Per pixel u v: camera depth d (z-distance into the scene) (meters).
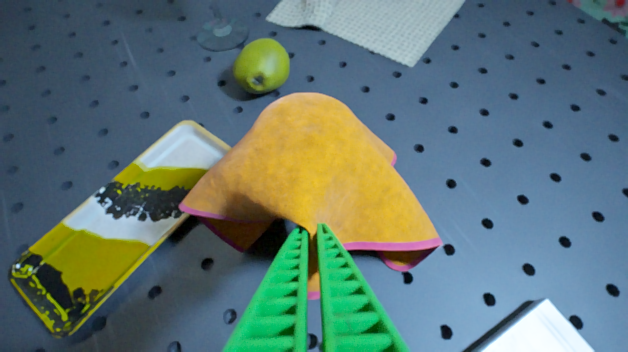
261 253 0.304
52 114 0.392
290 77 0.417
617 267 0.293
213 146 0.353
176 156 0.352
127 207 0.322
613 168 0.344
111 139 0.372
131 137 0.373
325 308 0.086
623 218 0.316
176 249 0.307
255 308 0.088
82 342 0.268
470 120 0.379
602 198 0.327
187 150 0.356
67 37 0.464
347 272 0.107
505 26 0.463
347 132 0.172
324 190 0.159
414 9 0.480
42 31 0.472
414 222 0.194
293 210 0.148
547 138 0.365
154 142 0.369
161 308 0.281
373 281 0.290
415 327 0.271
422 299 0.282
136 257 0.298
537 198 0.328
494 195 0.331
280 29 0.465
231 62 0.432
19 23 0.483
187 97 0.408
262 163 0.166
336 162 0.163
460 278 0.290
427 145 0.362
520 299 0.281
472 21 0.469
